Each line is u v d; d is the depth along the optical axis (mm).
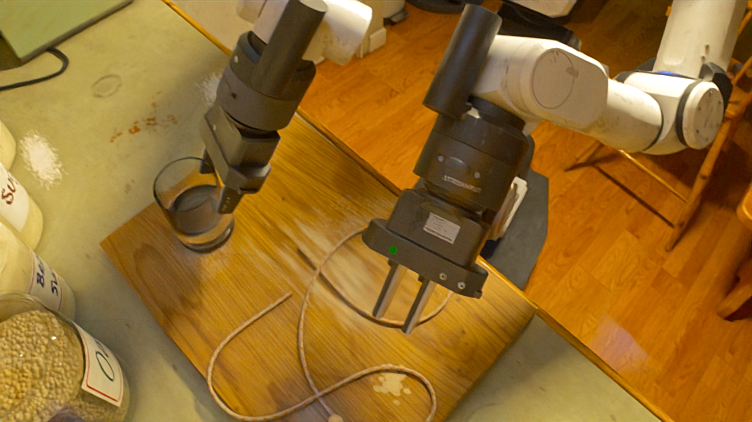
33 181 715
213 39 901
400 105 2073
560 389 587
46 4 814
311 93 2090
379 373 572
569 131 2044
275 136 550
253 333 590
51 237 665
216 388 552
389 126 2009
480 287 449
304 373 568
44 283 537
